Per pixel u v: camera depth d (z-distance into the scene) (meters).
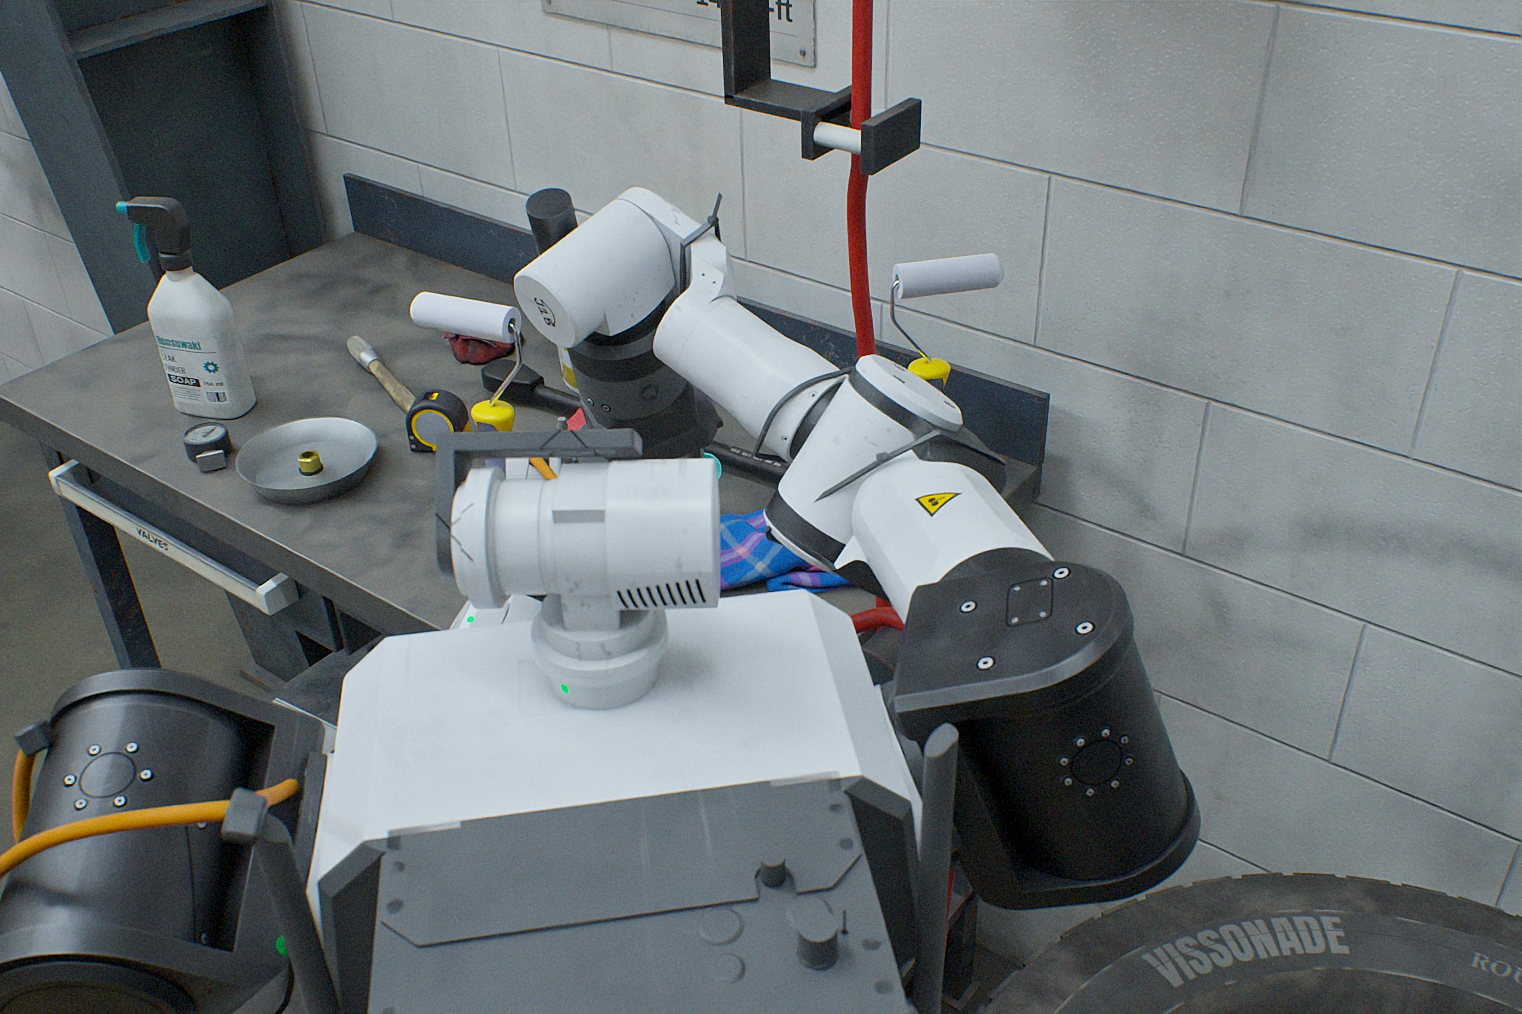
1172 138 1.410
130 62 2.061
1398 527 1.457
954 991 2.101
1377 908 1.250
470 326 1.405
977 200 1.578
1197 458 1.562
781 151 1.711
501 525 0.620
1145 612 1.703
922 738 0.683
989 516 0.816
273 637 2.614
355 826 0.618
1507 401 1.333
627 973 0.549
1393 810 1.622
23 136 2.845
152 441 1.727
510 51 1.910
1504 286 1.287
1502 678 1.466
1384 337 1.374
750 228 1.798
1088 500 1.677
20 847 0.584
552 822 0.611
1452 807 1.573
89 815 0.622
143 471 1.675
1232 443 1.527
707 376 0.998
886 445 0.907
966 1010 2.100
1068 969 1.207
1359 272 1.360
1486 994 1.177
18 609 2.938
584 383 1.112
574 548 0.618
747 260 1.827
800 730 0.653
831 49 1.602
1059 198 1.516
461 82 1.996
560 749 0.647
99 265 2.182
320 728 0.709
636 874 0.586
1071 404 1.629
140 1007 0.601
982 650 0.682
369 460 1.637
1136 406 1.578
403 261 2.130
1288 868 1.754
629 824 0.609
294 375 1.852
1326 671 1.589
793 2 1.598
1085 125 1.459
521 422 1.742
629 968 0.551
